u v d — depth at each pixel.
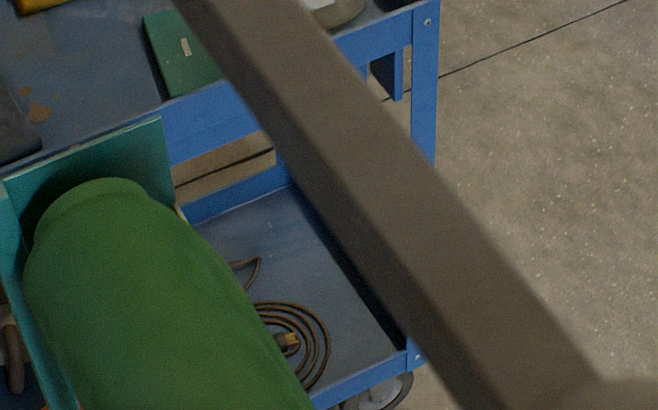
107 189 1.137
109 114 1.430
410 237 0.385
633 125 2.506
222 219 2.188
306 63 0.434
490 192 2.414
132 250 1.090
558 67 2.615
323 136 0.413
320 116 0.418
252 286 2.097
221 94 1.390
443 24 2.708
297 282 2.099
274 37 0.443
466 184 2.428
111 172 1.196
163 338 1.030
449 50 2.657
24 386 1.993
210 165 2.483
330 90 0.425
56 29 1.521
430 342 0.379
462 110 2.549
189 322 1.044
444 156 2.475
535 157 2.464
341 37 1.414
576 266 2.298
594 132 2.499
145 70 1.471
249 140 2.521
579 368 0.354
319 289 2.088
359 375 1.921
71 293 1.092
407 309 0.386
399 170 0.402
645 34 2.666
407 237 0.385
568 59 2.628
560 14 2.714
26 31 1.522
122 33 1.512
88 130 1.415
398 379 2.061
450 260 0.379
